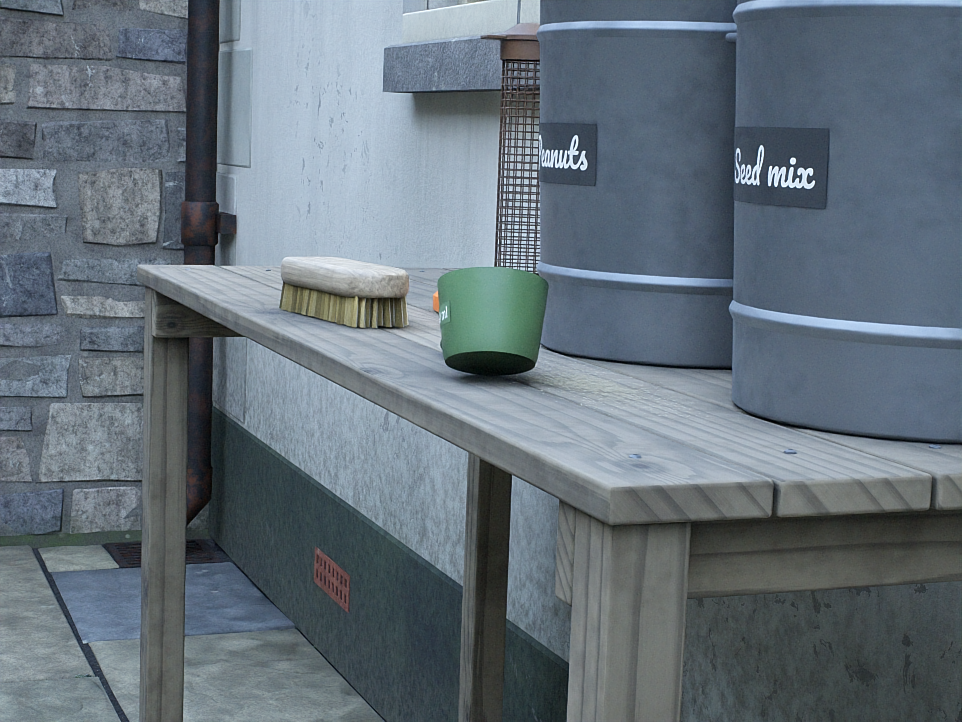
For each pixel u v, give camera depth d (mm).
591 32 1258
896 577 958
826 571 941
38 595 3479
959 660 1418
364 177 2909
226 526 3877
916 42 948
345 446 3028
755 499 855
